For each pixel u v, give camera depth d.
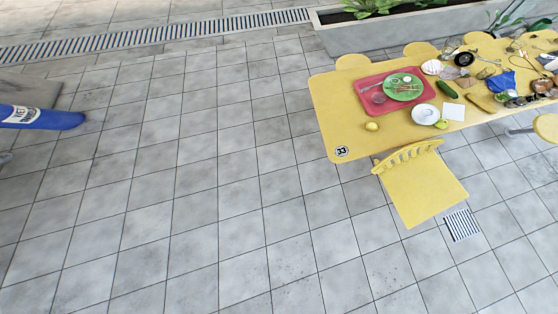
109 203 1.244
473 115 0.922
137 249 1.142
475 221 1.307
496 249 1.238
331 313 1.057
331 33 1.547
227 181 1.343
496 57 1.114
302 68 1.847
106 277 1.077
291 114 1.612
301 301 1.073
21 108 1.240
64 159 1.353
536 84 1.030
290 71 1.823
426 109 0.820
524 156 1.546
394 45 2.029
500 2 1.779
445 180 1.042
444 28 1.967
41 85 1.515
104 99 1.585
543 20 2.190
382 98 0.933
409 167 1.064
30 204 1.218
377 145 0.825
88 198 1.251
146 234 1.178
